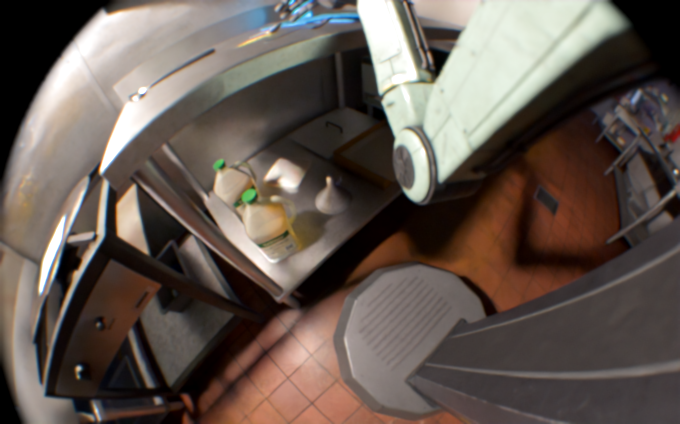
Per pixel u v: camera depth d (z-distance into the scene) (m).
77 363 0.190
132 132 0.130
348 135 1.020
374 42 0.190
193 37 0.313
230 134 0.822
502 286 0.979
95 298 0.220
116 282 0.260
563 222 1.128
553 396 0.124
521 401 0.160
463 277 1.002
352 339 0.664
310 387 0.843
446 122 0.154
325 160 0.971
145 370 0.695
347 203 0.850
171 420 0.734
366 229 1.099
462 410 0.273
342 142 0.998
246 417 0.783
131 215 0.437
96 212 0.450
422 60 0.189
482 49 0.076
